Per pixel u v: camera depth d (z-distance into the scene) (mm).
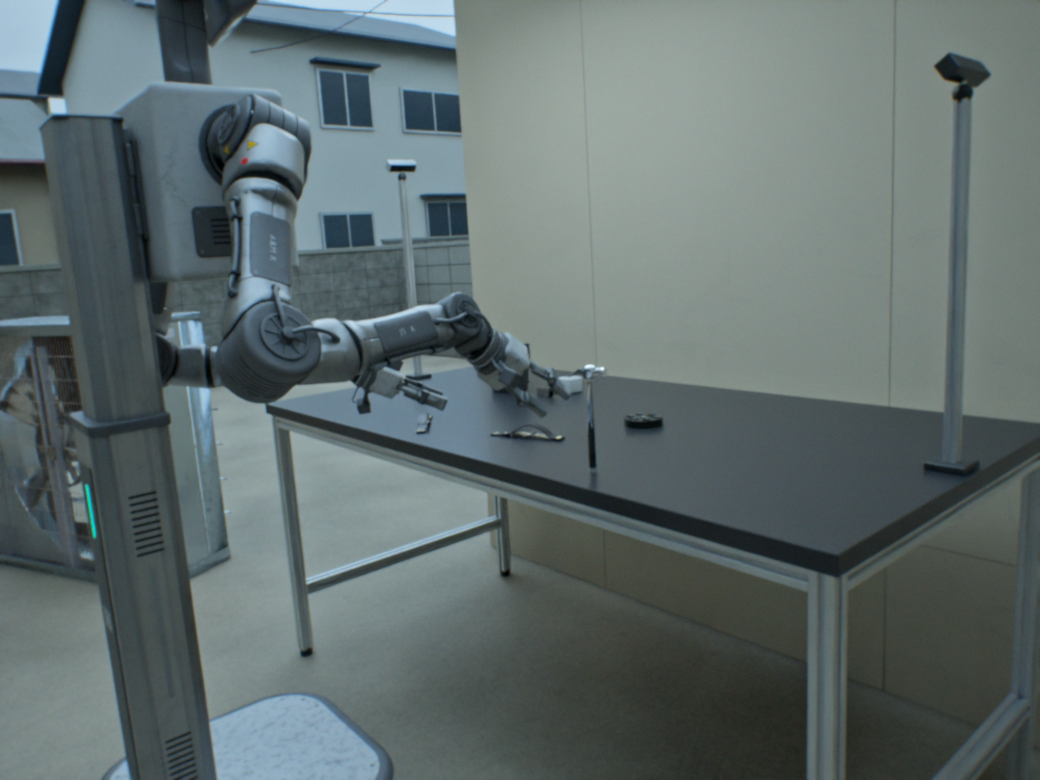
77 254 1095
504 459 1449
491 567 2860
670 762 1730
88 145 1080
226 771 1378
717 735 1814
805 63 1846
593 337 2491
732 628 2260
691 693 1989
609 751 1782
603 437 1566
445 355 8704
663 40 2127
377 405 2054
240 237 955
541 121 2514
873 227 1788
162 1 1167
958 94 1130
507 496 1424
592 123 2358
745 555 1046
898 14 1678
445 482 3955
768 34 1903
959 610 1776
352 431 1820
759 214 1996
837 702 986
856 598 1959
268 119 1026
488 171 2740
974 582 1742
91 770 1825
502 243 2744
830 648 970
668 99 2145
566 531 2727
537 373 1219
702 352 2190
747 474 1266
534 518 2845
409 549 2496
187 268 1101
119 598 1161
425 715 1966
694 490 1203
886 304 1793
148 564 1167
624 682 2058
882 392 1831
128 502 1141
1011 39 1532
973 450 1318
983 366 1662
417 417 1871
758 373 2069
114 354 1125
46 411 2900
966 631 1771
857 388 1875
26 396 3143
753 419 1638
